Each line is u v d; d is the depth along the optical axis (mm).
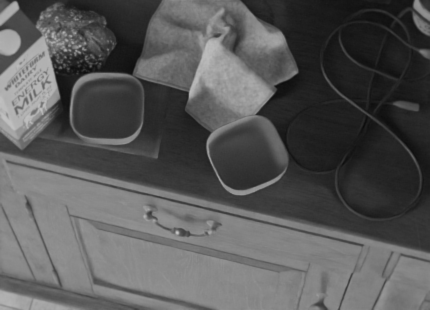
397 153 1727
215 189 1705
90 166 1716
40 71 1598
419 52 1786
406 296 1968
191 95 1743
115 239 2074
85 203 1885
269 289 2121
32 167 1798
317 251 1824
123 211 1875
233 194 1703
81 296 2473
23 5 1808
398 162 1722
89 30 1755
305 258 1868
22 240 2214
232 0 1790
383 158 1724
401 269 1806
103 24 1783
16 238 2219
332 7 1812
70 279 2384
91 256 2225
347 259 1824
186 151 1726
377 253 1813
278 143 1698
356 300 2052
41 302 2569
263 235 1818
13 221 2120
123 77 1725
